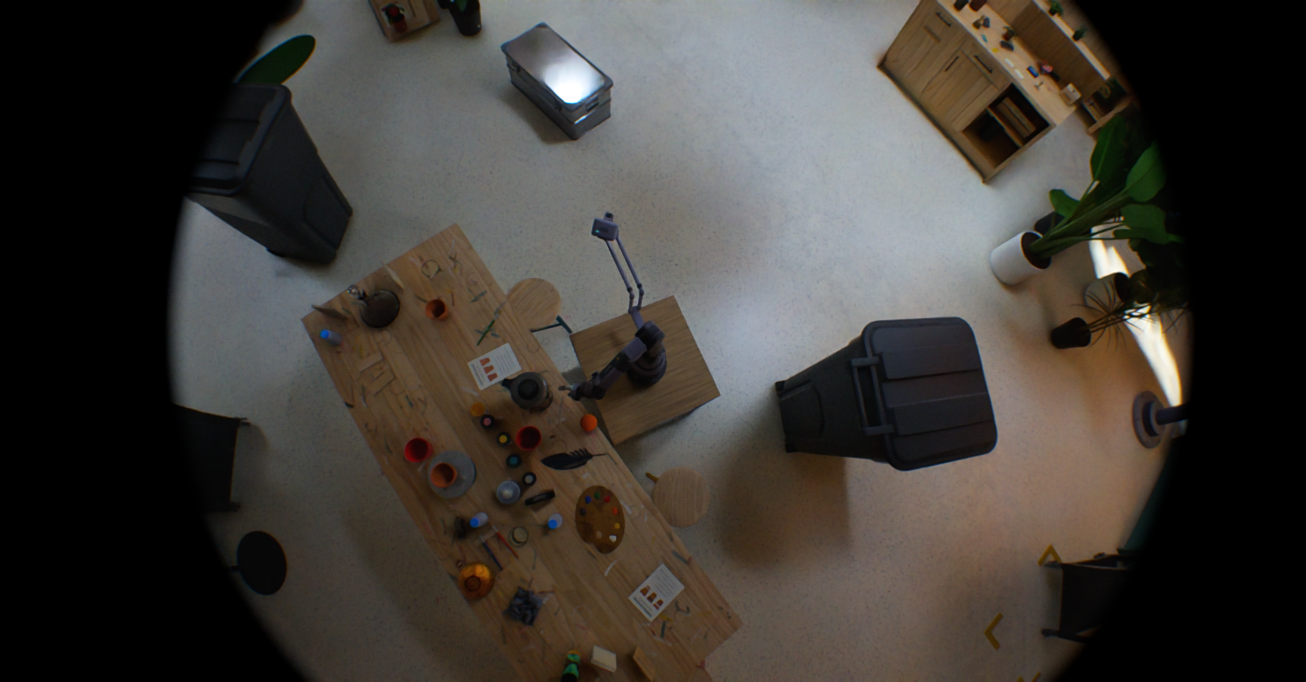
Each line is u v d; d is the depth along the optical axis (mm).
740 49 3831
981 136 3760
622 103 3487
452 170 3128
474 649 2366
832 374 2276
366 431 1916
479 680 2323
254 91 1827
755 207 3405
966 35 3196
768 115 3667
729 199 3390
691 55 3729
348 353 1991
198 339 2537
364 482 2514
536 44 3113
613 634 1850
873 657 2660
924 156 3817
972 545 2949
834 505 2892
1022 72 3107
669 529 2003
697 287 3160
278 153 1973
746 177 3466
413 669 2279
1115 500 3219
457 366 2055
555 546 1914
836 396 2251
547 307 2500
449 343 2077
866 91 3924
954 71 3463
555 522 1843
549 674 1767
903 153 3785
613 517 1978
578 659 1741
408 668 2275
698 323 3090
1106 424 3392
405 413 1964
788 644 2619
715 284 3187
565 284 3025
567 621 1838
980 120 3847
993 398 3279
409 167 3087
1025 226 3801
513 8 3615
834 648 2647
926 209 3656
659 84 3591
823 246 3402
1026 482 3137
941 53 3457
